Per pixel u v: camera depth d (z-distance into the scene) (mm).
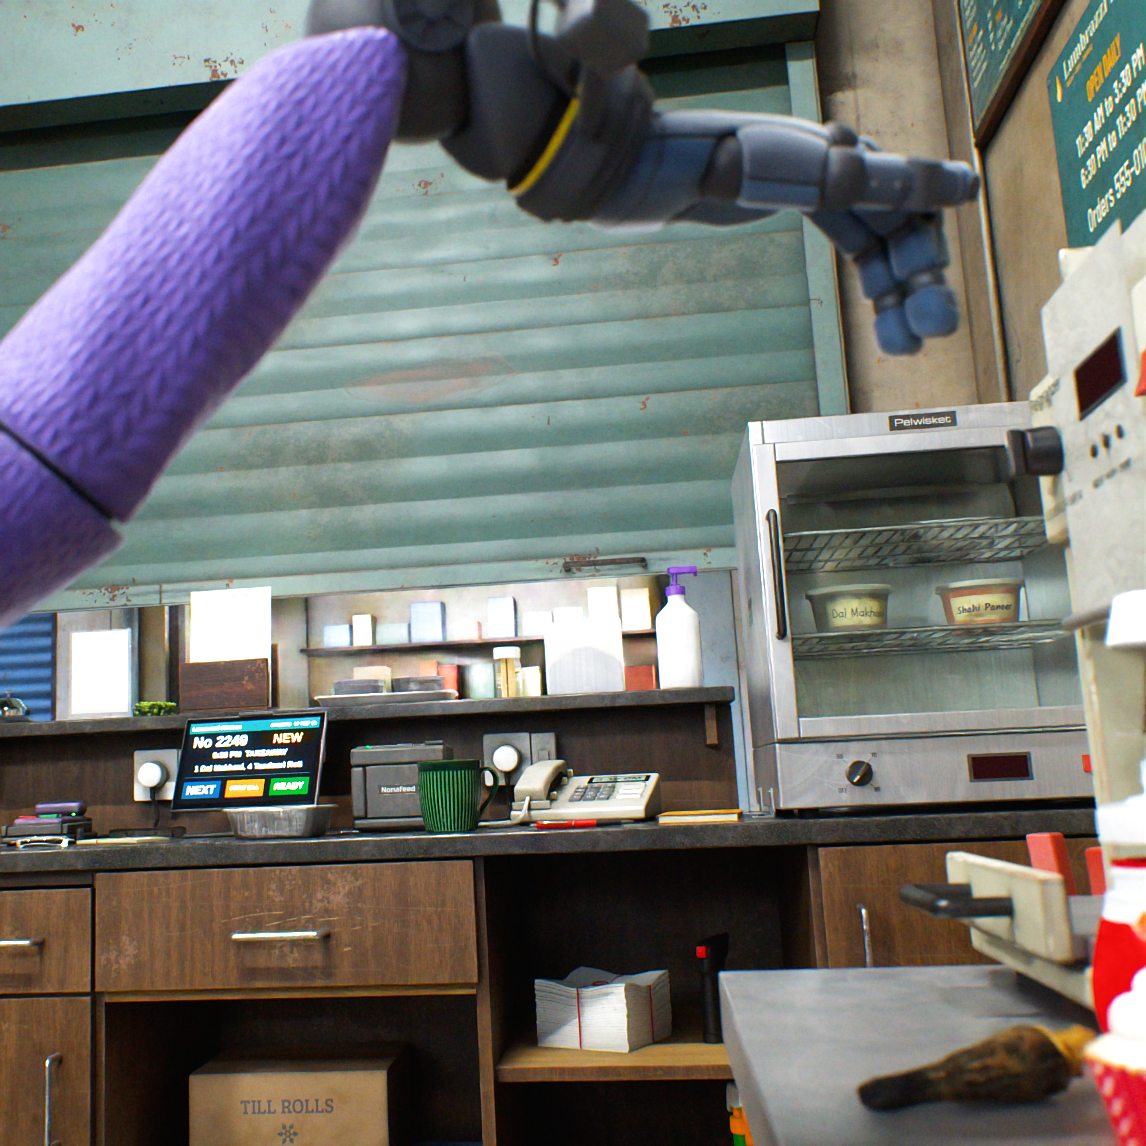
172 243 443
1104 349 729
